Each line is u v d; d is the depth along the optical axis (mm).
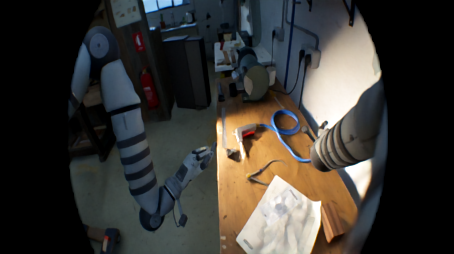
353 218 459
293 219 493
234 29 3524
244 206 544
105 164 1952
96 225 1357
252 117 896
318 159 399
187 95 2564
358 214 70
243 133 793
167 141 2168
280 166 646
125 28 1741
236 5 3551
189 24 3537
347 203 499
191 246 1238
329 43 652
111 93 300
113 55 298
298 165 640
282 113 890
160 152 2030
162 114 2449
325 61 700
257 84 879
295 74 1037
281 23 1126
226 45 1833
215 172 1736
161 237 1296
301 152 686
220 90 1104
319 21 700
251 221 505
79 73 242
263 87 892
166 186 434
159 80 2169
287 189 567
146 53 1940
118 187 1684
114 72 301
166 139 2200
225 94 1112
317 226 456
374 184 59
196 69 2291
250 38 1575
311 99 867
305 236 451
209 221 1374
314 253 416
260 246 451
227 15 3826
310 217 488
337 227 408
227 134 813
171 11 3503
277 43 1303
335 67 634
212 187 1610
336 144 267
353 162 256
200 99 2562
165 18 3708
